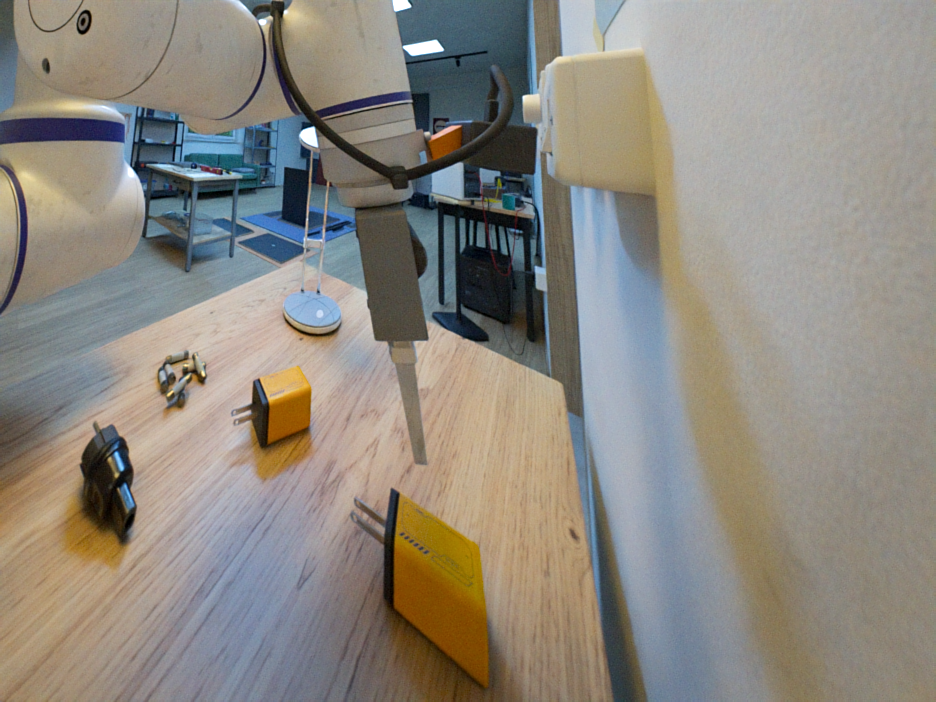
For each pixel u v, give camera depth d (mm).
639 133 173
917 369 56
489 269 2155
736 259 104
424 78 7060
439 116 6717
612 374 280
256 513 279
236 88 214
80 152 371
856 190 65
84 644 201
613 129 181
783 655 91
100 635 205
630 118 177
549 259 1486
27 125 349
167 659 198
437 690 194
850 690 71
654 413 183
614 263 257
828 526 75
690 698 152
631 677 260
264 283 730
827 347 73
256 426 354
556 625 225
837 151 69
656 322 174
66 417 357
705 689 137
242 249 3107
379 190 230
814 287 76
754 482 100
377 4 236
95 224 376
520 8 3527
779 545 91
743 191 99
